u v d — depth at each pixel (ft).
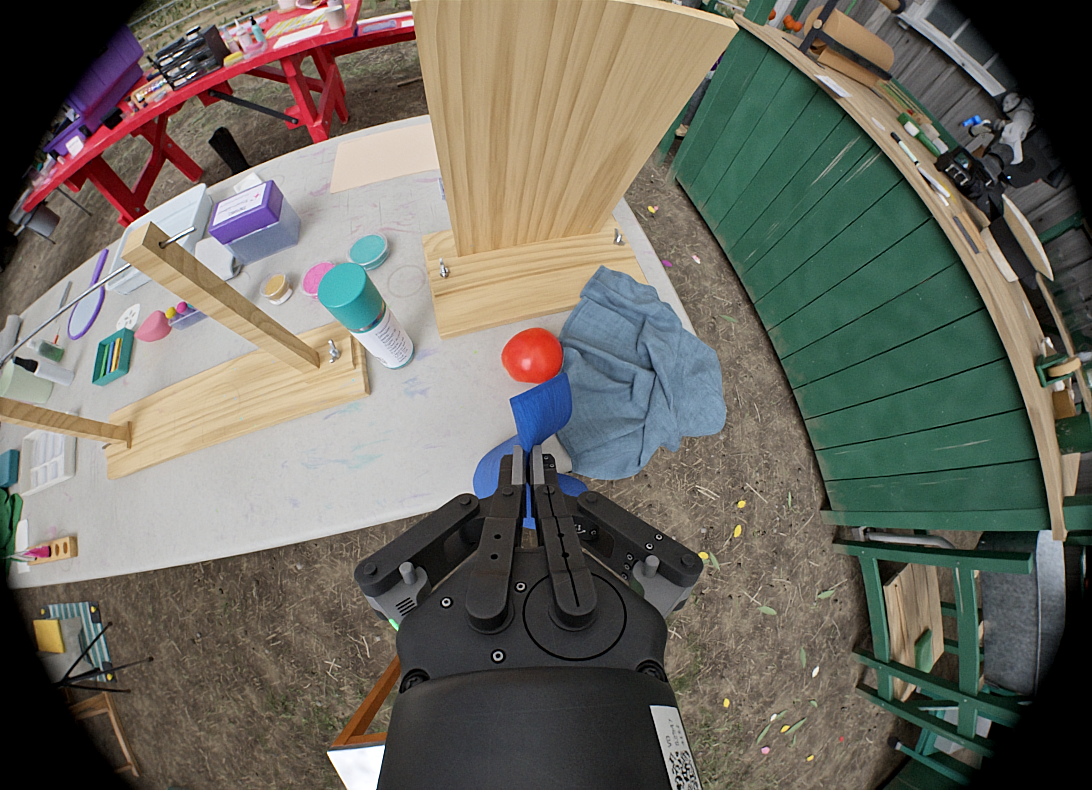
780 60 2.204
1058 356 1.035
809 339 3.436
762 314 4.108
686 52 0.456
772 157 2.973
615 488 3.564
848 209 2.378
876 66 1.914
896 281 2.158
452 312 1.230
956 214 1.564
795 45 2.140
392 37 4.255
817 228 2.822
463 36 0.366
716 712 2.913
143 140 4.633
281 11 2.421
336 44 3.766
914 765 2.283
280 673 2.536
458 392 1.205
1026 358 1.208
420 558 0.345
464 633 0.256
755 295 4.126
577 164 0.837
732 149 3.474
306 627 2.760
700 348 1.361
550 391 0.591
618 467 1.298
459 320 1.224
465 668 0.225
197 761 1.838
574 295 1.304
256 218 1.054
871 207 2.135
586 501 0.433
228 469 1.013
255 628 2.639
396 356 1.096
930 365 2.022
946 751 1.825
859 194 2.197
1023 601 1.177
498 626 0.261
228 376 1.059
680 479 3.671
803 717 2.900
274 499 1.015
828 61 2.049
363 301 0.769
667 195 4.948
